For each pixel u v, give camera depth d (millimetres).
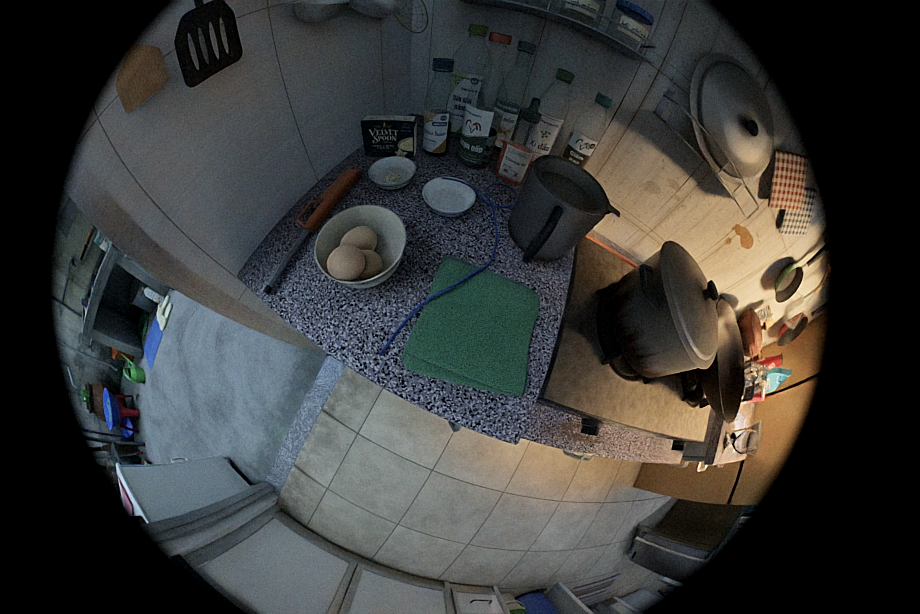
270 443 750
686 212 340
